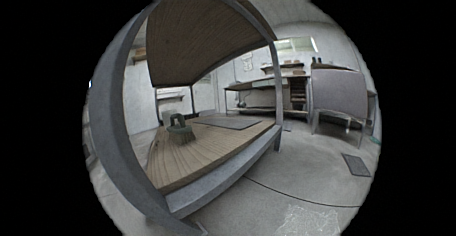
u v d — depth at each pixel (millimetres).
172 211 62
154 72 457
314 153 376
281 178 289
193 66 637
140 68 1067
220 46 404
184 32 193
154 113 1865
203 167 143
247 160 184
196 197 95
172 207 68
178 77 793
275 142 493
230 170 157
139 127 1528
